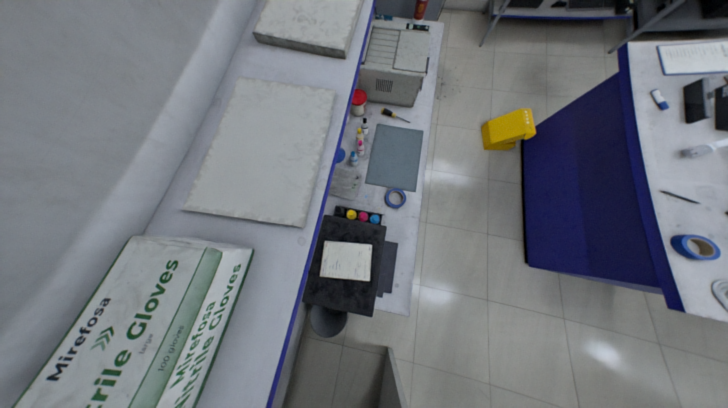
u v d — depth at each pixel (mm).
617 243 1040
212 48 336
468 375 1358
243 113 328
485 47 2169
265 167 300
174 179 306
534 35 2196
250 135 316
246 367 239
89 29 216
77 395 183
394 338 1415
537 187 1541
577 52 2118
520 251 1576
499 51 2150
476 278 1522
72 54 209
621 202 1056
